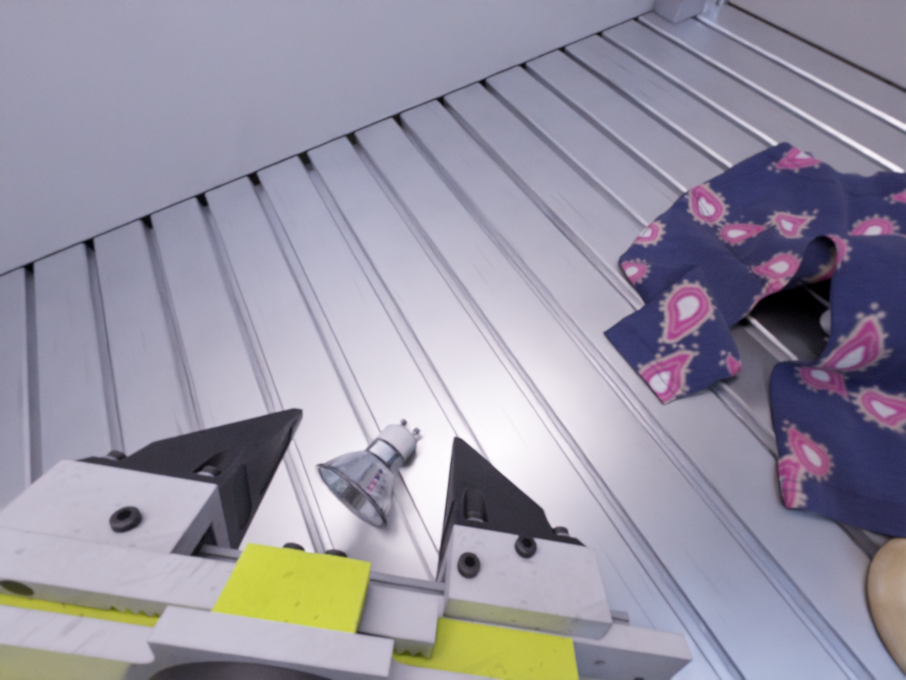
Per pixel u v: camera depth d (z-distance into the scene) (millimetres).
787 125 357
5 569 85
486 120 392
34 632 78
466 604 100
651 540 216
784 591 211
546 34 420
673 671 111
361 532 229
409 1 337
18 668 83
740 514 219
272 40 312
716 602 202
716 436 239
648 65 419
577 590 106
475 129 388
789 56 403
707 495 235
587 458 239
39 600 90
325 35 326
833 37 394
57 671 82
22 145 288
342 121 386
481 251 317
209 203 366
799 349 260
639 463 235
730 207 313
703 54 416
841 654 196
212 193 372
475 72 414
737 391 250
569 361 268
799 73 393
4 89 263
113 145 314
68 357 299
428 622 92
